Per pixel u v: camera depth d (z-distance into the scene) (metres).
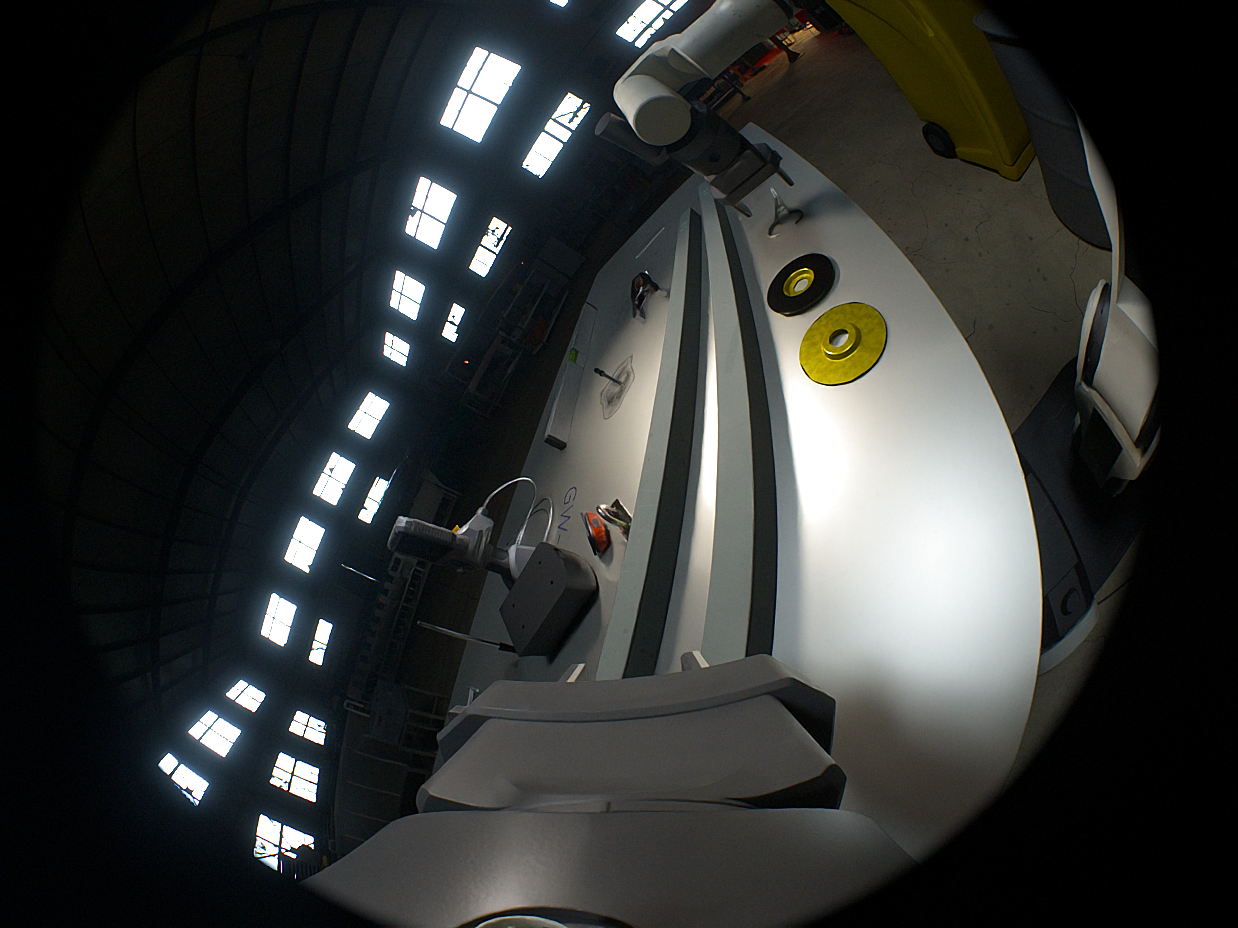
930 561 0.131
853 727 0.105
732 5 0.154
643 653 0.267
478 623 0.674
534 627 0.377
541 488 0.761
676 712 0.063
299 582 15.172
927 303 0.198
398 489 18.208
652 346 0.640
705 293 0.562
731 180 0.388
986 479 0.116
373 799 1.095
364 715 1.951
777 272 0.411
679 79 0.286
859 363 0.247
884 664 0.119
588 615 0.394
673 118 0.272
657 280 0.800
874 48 0.521
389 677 4.181
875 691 0.111
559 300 7.321
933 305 0.191
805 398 0.291
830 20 2.260
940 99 0.460
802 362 0.310
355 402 22.344
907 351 0.207
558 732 0.059
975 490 0.121
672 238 0.871
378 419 23.113
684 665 0.119
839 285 0.303
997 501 0.103
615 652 0.271
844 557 0.189
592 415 0.722
